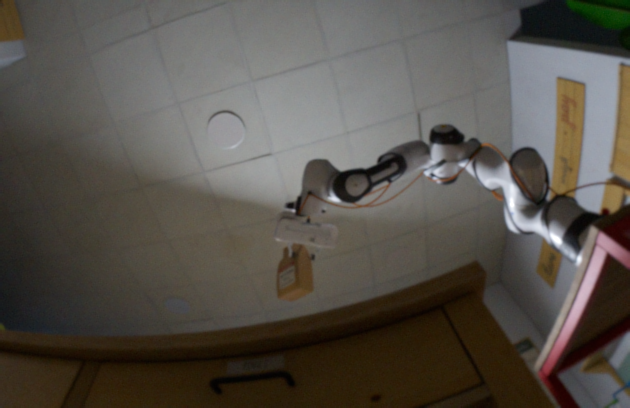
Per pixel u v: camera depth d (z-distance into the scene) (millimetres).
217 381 329
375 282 2778
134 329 3022
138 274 2773
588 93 1439
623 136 1193
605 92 1300
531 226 574
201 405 323
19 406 317
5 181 2541
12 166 2499
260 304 2847
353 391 299
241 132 2375
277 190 2501
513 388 219
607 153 1338
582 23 2813
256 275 2741
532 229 578
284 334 390
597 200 1443
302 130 2372
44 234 2690
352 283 2776
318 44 2213
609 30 2815
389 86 2283
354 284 2780
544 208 539
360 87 2287
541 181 587
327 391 309
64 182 2522
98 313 2974
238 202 2533
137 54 2236
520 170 609
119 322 2999
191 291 2838
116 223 2616
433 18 2150
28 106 2345
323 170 948
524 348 1995
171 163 2451
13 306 3064
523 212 617
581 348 360
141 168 2467
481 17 2134
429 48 2207
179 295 2853
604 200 1329
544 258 2029
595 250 284
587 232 415
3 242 2758
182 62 2250
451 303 368
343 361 346
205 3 2146
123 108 2340
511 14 2119
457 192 2520
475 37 2177
